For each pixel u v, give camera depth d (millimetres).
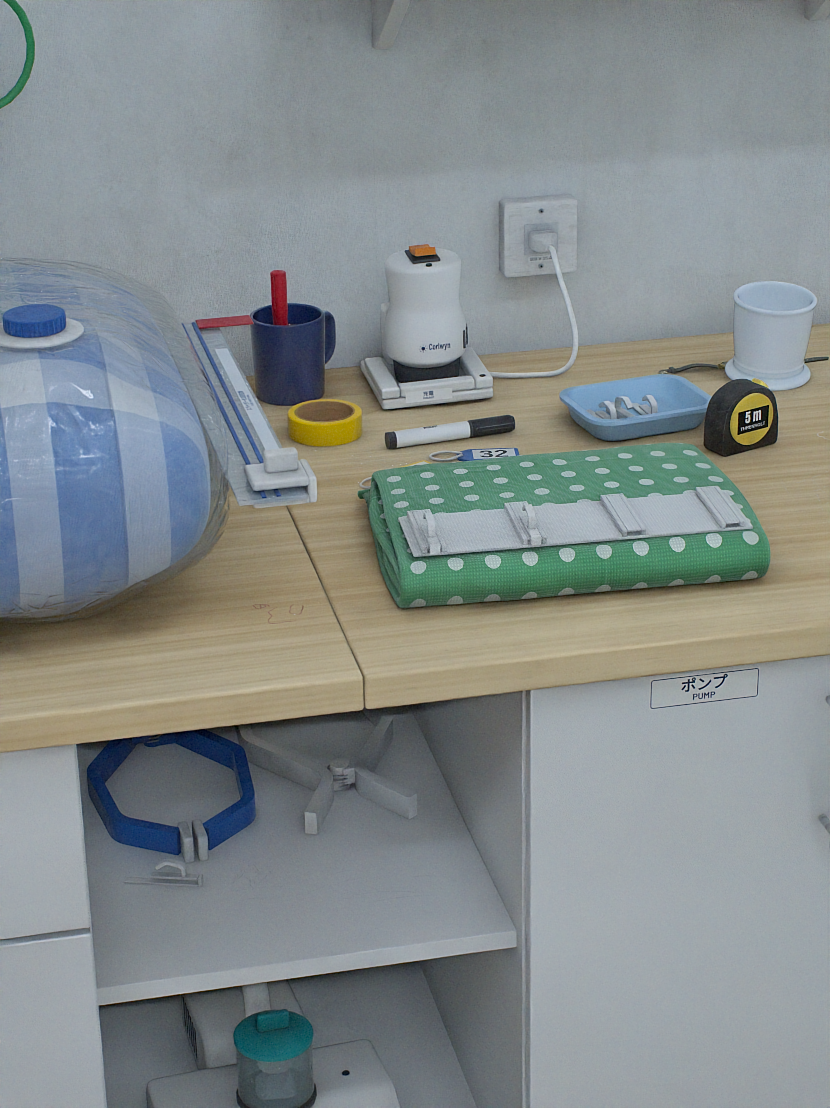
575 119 2558
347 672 1912
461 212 2572
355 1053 2403
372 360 2533
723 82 2578
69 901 1986
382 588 2060
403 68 2496
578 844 2073
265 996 2366
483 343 2638
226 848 2285
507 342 2644
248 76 2464
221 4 2428
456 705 2304
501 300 2623
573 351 2541
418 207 2559
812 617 1989
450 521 2076
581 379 2545
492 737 2159
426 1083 2455
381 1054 2502
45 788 1939
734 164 2619
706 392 2500
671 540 2039
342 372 2581
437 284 2435
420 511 2083
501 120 2541
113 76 2434
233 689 1888
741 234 2653
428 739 2465
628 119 2571
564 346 2661
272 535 2172
